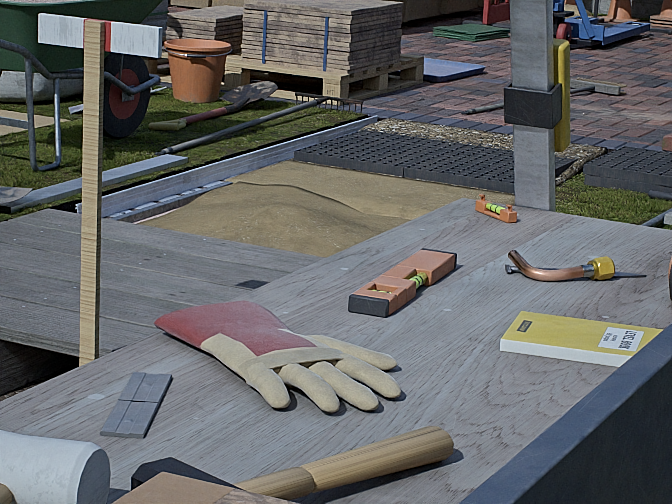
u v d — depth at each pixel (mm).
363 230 5789
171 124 7171
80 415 1369
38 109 7566
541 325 1648
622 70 9892
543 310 1744
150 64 8576
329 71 8180
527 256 1963
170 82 8509
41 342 4341
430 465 1303
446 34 10964
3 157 6489
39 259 5060
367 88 8518
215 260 5158
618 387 879
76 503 1120
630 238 2079
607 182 6532
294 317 1672
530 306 1756
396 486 1258
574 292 1819
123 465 1269
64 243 5261
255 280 4959
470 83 9061
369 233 5778
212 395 1434
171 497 948
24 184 6052
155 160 6484
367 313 1692
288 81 8715
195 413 1388
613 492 870
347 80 8144
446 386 1490
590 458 821
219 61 7933
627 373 903
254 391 1449
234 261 5158
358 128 7700
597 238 2070
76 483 1120
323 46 8166
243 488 1160
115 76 6864
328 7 8167
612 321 1718
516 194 2220
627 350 1581
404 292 1729
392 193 6446
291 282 1798
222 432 1349
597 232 2101
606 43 10795
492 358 1576
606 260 1868
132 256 5151
